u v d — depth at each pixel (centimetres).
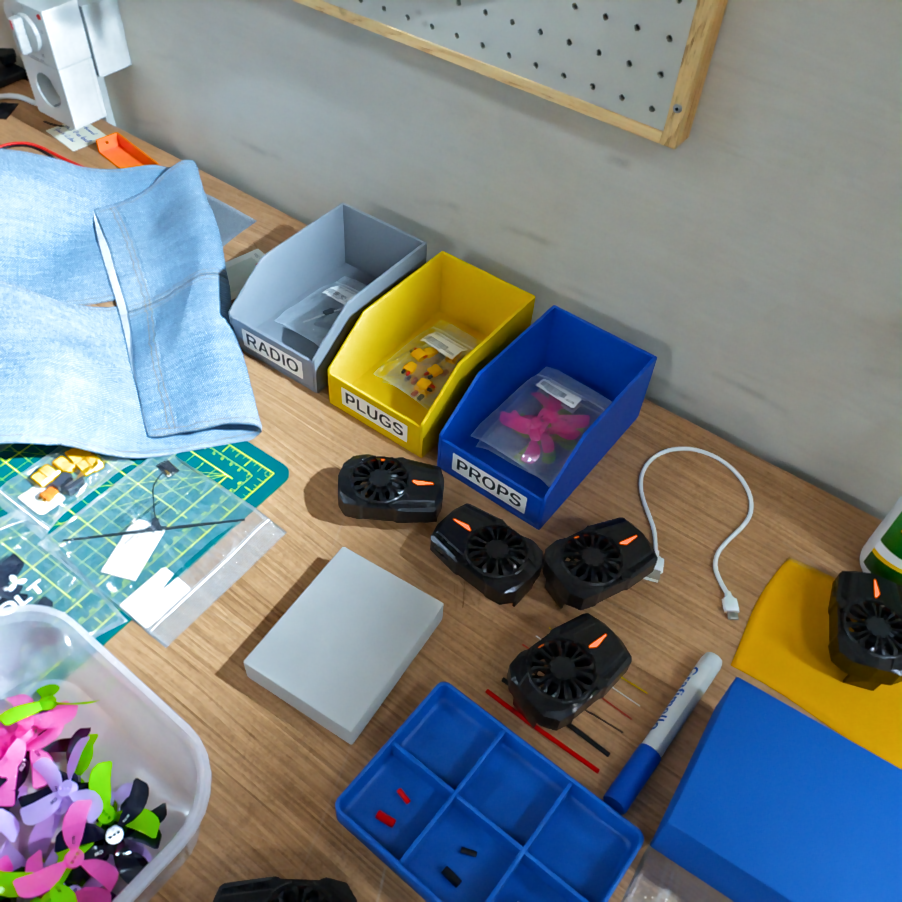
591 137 68.9
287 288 83.7
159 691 58.5
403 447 74.1
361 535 67.8
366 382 78.5
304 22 80.1
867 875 48.2
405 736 56.7
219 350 76.4
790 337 68.7
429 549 67.2
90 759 54.2
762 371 72.3
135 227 91.3
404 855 50.4
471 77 72.4
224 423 71.7
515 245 80.7
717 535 69.5
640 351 72.7
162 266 86.4
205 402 73.1
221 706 58.0
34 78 97.6
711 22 55.8
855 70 54.4
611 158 68.9
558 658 57.1
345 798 52.8
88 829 49.5
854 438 70.7
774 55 56.8
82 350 74.3
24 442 66.6
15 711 53.4
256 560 65.7
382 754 54.4
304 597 61.0
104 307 83.6
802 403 71.8
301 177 93.8
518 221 78.8
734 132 61.5
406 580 65.3
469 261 85.8
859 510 72.0
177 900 50.1
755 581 66.8
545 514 67.9
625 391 69.2
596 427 67.2
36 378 69.7
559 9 61.4
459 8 66.4
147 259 87.4
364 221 84.3
